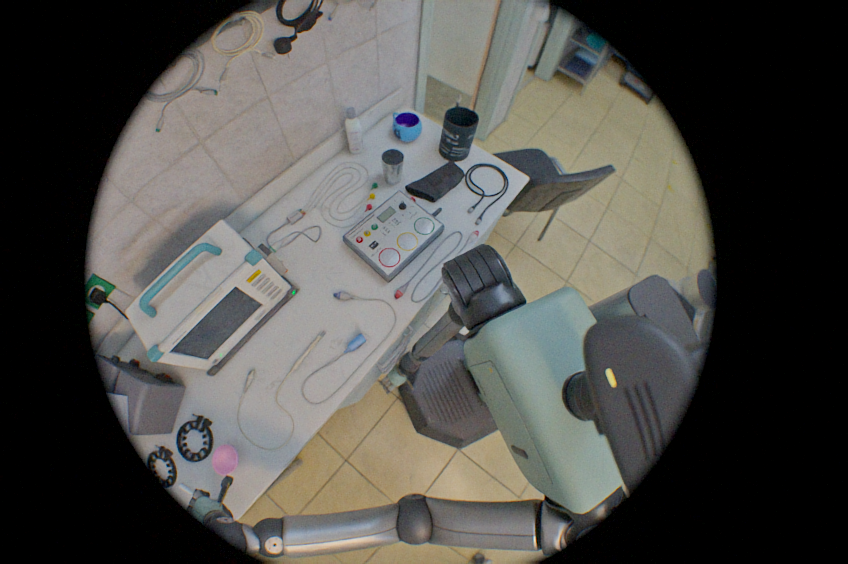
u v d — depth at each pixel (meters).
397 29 0.795
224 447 0.580
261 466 0.590
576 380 0.343
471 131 0.837
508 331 0.386
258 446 0.606
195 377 0.660
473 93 1.900
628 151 2.294
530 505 0.414
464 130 0.825
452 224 0.851
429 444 1.396
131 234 0.556
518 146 2.231
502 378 0.395
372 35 0.742
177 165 0.560
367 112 0.941
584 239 1.898
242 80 0.555
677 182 2.193
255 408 0.639
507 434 0.458
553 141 2.277
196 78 0.471
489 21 1.434
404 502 0.505
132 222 0.543
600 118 2.458
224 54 0.446
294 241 0.816
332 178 0.910
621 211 2.012
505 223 1.928
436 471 1.346
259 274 0.591
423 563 1.165
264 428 0.623
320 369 0.676
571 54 2.676
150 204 0.558
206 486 0.561
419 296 0.759
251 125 0.650
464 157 0.942
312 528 0.412
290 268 0.783
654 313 0.353
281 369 0.677
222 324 0.596
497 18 1.428
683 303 1.320
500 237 1.883
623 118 2.497
